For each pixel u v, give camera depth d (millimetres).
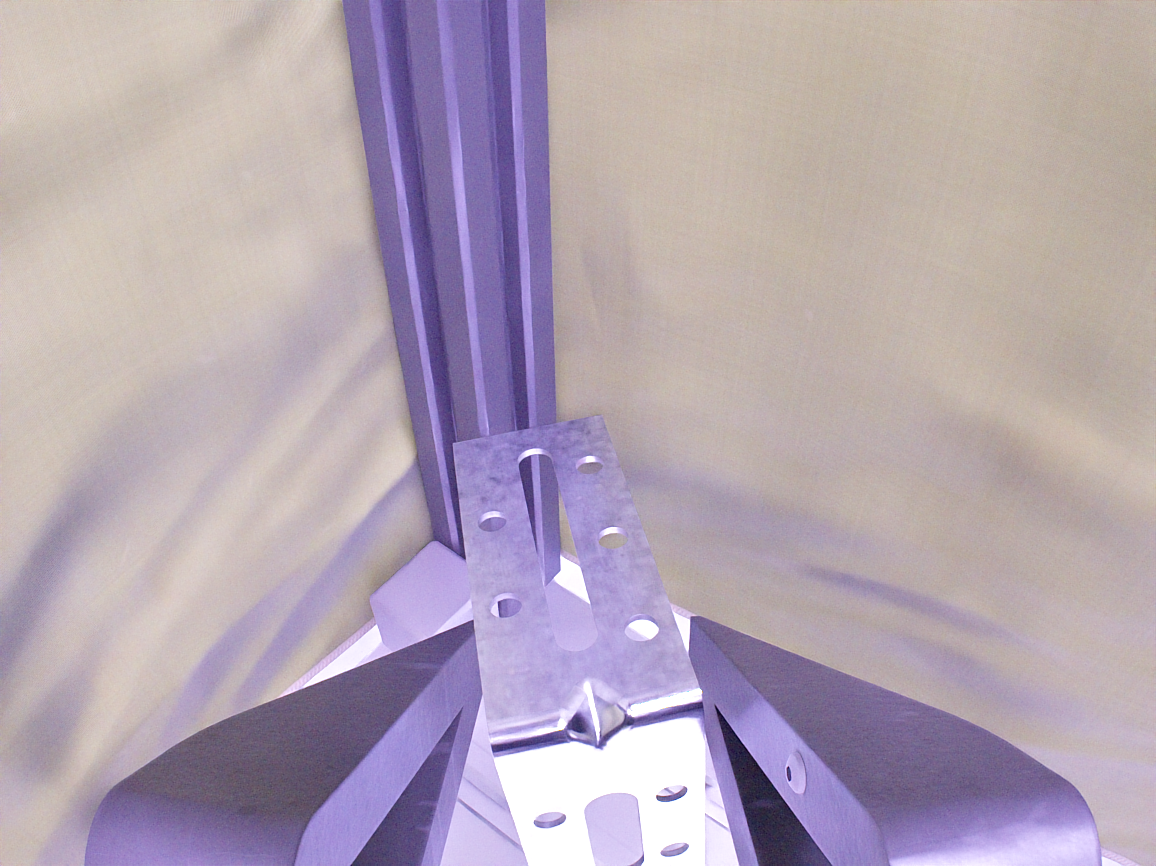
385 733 89
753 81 160
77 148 140
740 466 226
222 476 203
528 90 175
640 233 197
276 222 182
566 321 230
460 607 256
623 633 128
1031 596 182
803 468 212
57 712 182
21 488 157
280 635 246
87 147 141
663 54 166
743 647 120
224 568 216
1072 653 180
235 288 182
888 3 136
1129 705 178
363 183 196
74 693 185
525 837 131
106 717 197
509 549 146
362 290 212
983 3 125
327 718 92
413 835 106
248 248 179
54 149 137
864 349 180
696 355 211
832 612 235
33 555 164
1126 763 189
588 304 221
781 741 92
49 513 165
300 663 260
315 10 164
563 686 122
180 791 71
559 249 215
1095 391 148
